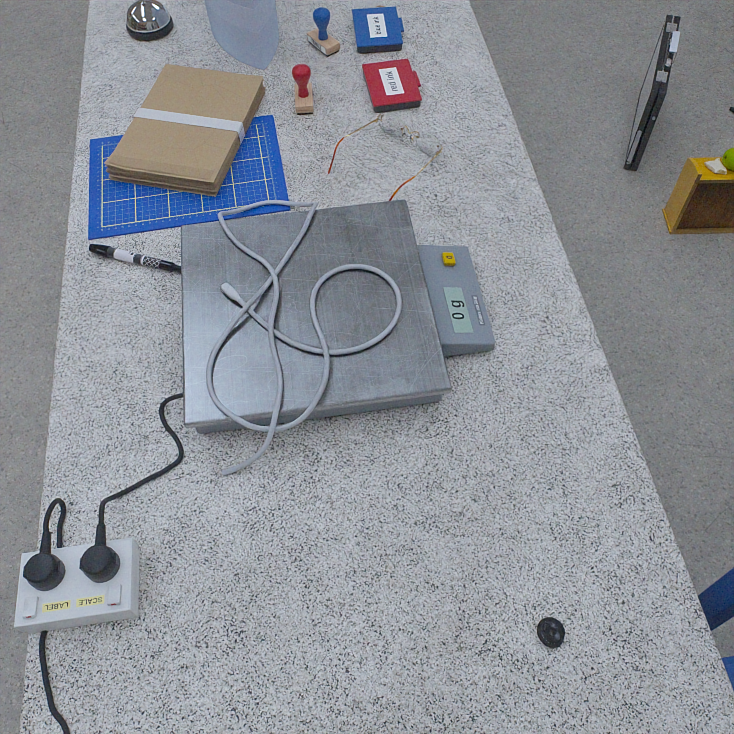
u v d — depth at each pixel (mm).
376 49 1324
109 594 778
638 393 2006
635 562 829
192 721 749
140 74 1308
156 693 763
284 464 900
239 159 1183
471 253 1075
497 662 774
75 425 933
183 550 844
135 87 1289
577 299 1027
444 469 893
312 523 859
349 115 1241
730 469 1883
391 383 895
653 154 2504
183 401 887
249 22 1239
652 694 756
